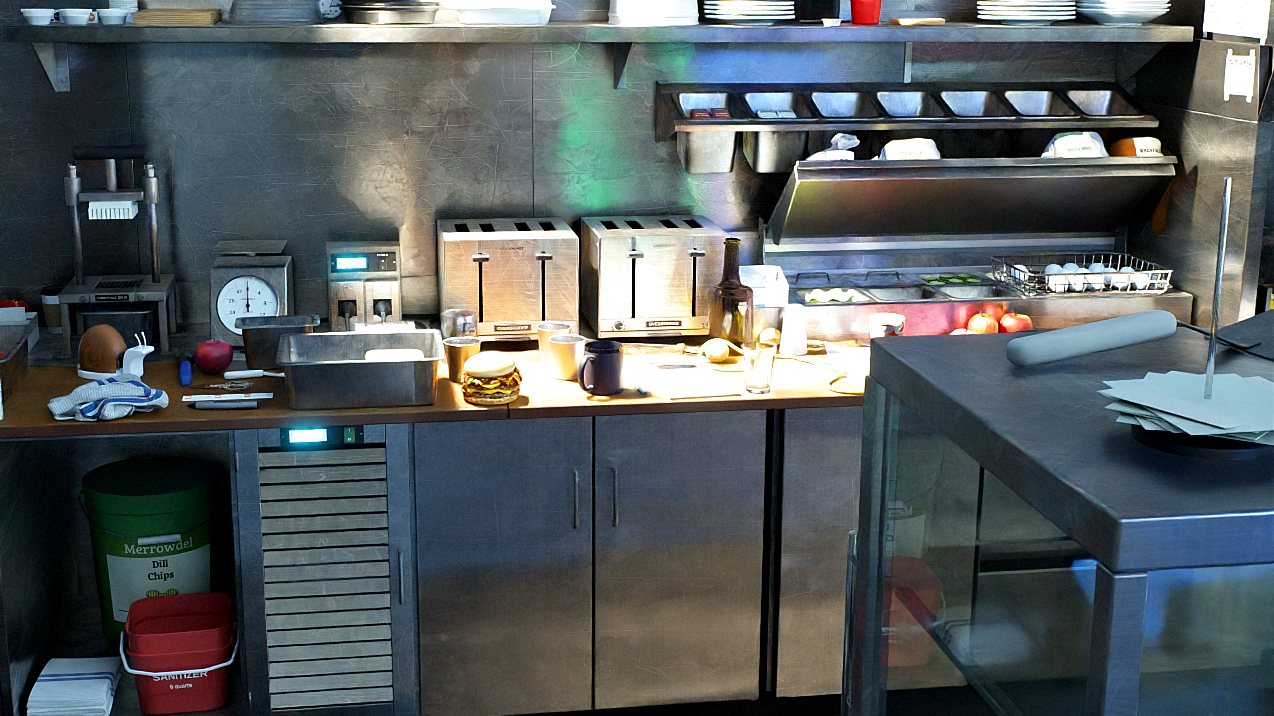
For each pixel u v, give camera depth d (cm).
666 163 399.4
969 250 412.4
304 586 323.4
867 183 378.3
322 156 385.4
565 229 372.7
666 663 338.7
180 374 332.2
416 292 396.0
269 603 323.2
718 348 352.1
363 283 376.9
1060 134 386.5
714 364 352.4
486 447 321.3
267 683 325.9
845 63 400.9
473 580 327.4
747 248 402.8
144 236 382.9
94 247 381.6
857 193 382.7
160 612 346.8
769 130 376.6
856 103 396.8
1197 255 386.4
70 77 371.9
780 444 335.9
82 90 373.0
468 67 386.1
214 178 382.4
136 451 389.4
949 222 402.3
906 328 377.0
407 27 351.4
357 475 319.4
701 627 338.1
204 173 381.8
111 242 382.0
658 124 393.5
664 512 330.7
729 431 329.0
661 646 337.6
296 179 385.6
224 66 376.9
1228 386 94.4
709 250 367.5
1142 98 411.0
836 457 334.1
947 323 378.4
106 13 343.3
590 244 376.1
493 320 363.1
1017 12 380.0
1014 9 379.8
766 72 398.2
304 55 379.3
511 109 390.1
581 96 392.1
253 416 309.6
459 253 358.3
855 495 336.8
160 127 377.7
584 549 329.8
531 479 324.4
